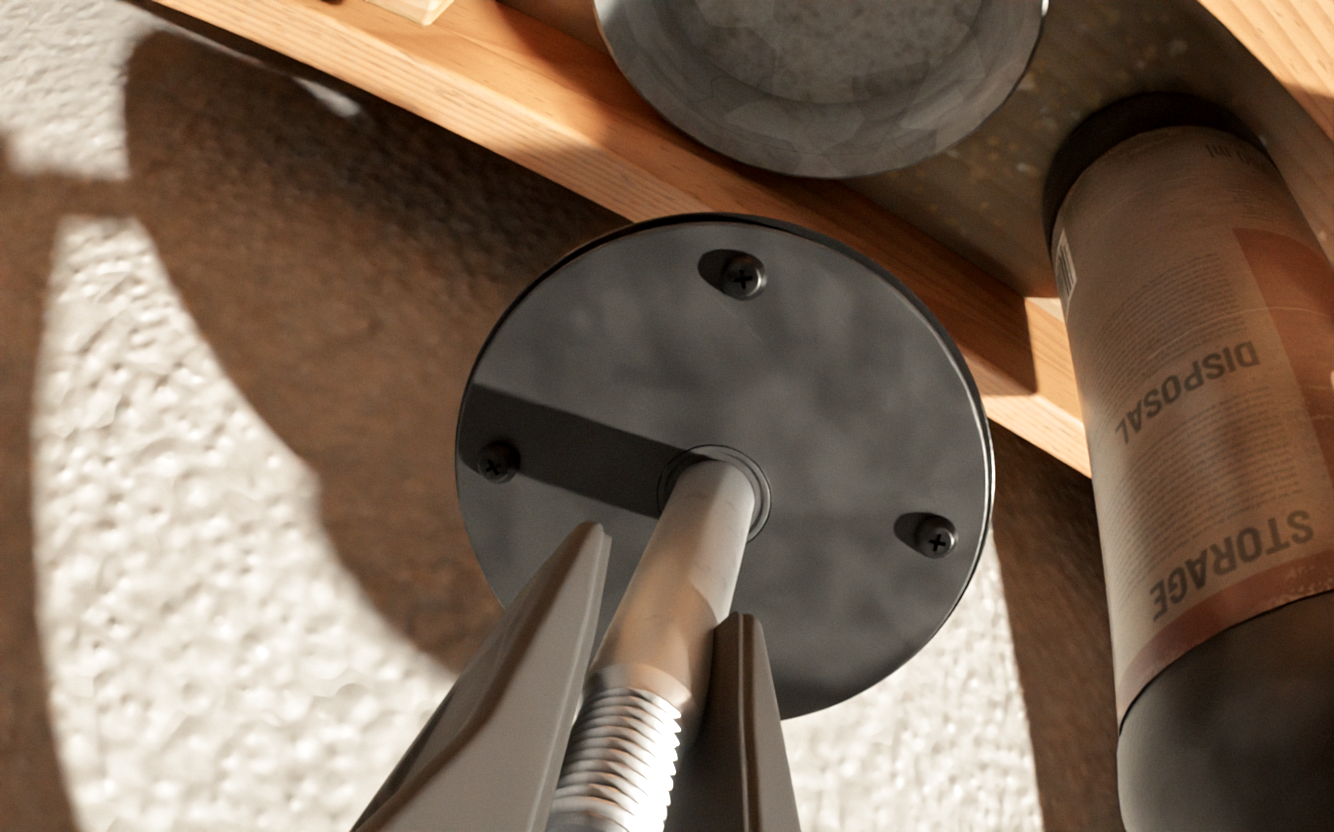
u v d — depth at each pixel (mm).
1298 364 140
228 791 148
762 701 82
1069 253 215
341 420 200
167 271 202
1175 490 145
